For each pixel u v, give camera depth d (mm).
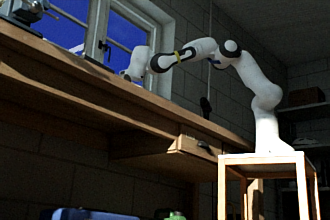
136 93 1593
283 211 3910
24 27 1236
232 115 3476
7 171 1776
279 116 4276
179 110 1804
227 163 1849
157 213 2283
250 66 2067
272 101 1958
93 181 2137
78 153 2092
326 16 3688
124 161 2129
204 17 3395
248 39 4009
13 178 1792
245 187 2125
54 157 1975
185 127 1915
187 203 2662
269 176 2090
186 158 1967
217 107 3299
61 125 1939
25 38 1238
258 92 2009
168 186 2621
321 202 3990
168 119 1849
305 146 3770
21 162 1834
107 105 1558
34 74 1326
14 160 1810
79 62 1389
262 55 4212
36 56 1311
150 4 2872
